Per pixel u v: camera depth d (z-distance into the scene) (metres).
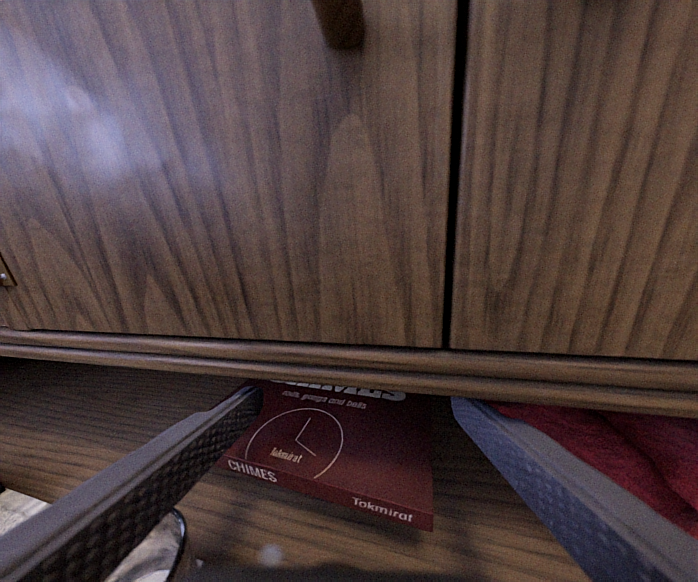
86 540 0.055
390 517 0.130
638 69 0.060
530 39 0.062
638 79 0.060
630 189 0.067
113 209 0.107
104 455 0.224
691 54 0.057
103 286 0.124
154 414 0.279
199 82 0.082
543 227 0.075
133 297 0.122
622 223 0.070
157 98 0.087
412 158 0.076
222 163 0.090
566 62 0.062
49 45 0.089
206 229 0.100
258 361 0.123
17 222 0.122
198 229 0.101
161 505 0.075
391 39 0.068
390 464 0.148
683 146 0.062
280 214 0.091
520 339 0.087
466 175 0.075
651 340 0.079
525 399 0.094
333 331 0.103
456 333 0.092
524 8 0.061
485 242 0.080
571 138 0.067
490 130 0.070
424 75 0.069
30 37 0.090
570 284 0.078
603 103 0.063
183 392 0.320
